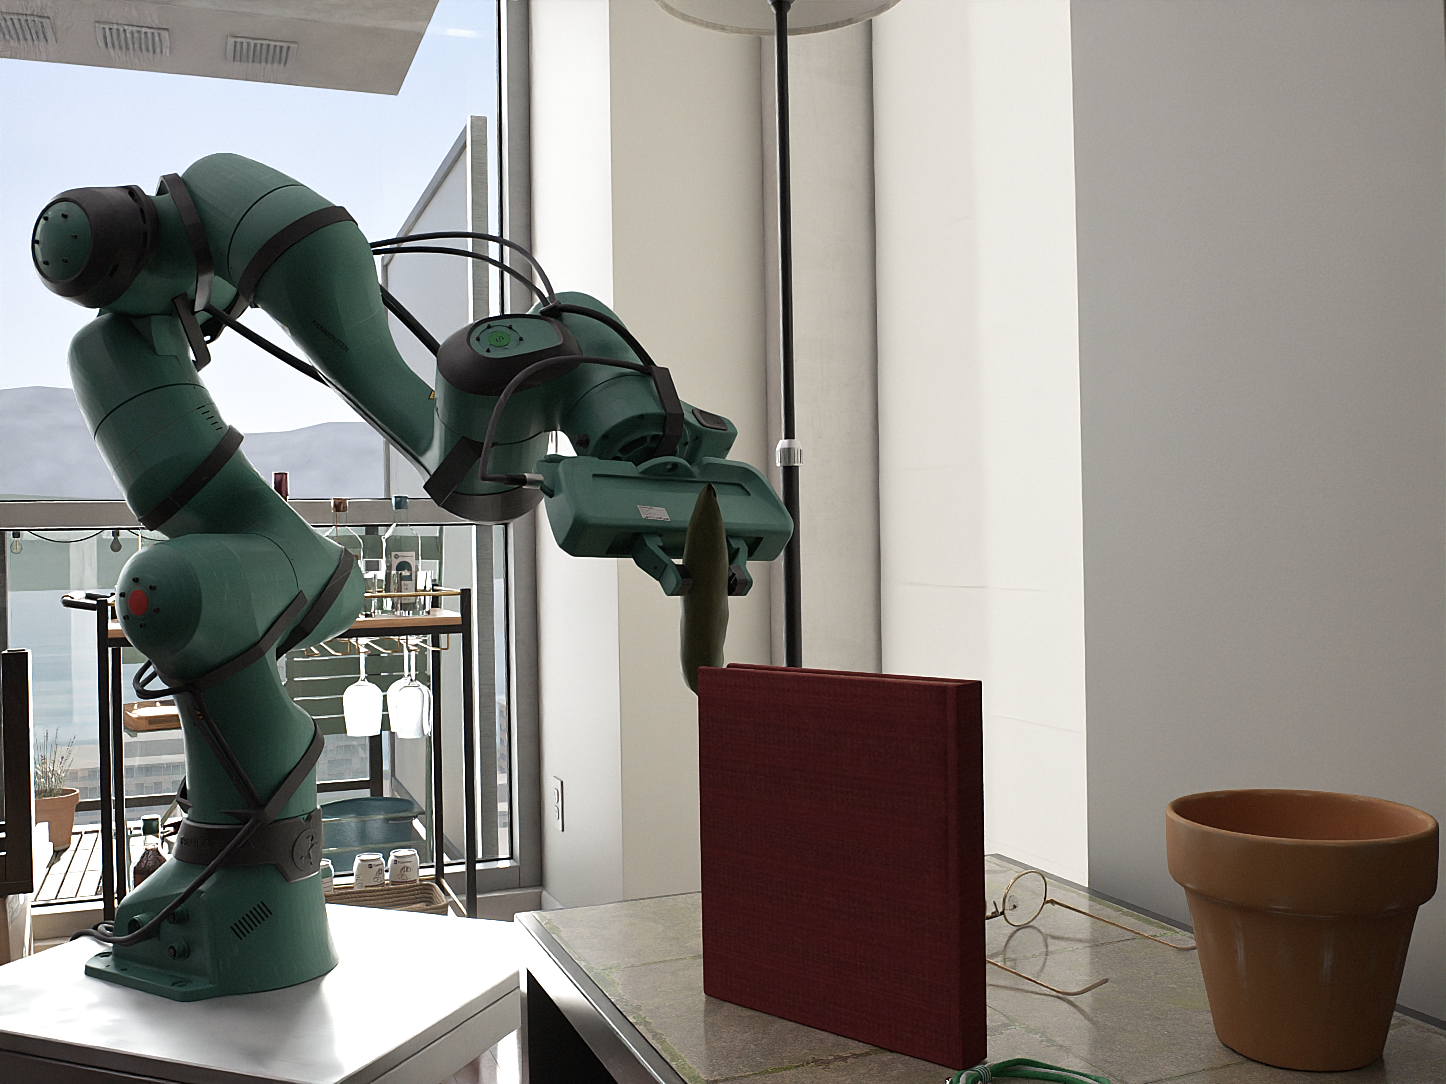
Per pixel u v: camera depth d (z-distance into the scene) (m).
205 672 1.080
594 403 1.031
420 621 2.569
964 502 2.348
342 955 1.196
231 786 1.109
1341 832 0.770
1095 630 1.104
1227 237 0.954
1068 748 2.070
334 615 1.200
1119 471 1.072
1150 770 1.041
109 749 2.354
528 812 3.134
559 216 2.907
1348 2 0.846
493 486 1.079
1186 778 1.002
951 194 2.378
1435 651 0.795
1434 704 0.796
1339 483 0.862
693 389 2.601
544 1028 1.002
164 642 1.050
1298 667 0.897
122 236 1.103
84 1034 1.002
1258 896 0.671
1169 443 1.016
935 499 2.440
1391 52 0.816
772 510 1.042
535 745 3.142
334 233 1.103
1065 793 2.078
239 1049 0.971
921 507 2.488
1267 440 0.921
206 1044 0.981
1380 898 0.656
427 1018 1.033
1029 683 2.168
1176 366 1.007
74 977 1.137
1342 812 0.771
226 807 1.110
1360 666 0.848
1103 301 1.088
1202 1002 0.793
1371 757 0.841
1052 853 2.112
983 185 2.280
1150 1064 0.702
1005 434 2.227
